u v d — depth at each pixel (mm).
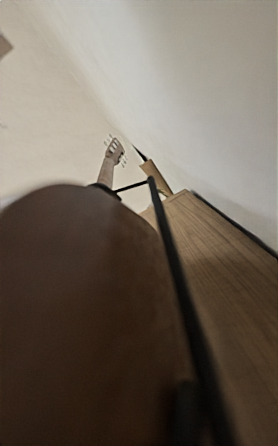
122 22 133
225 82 93
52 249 56
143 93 210
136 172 1925
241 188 176
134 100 265
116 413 55
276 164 107
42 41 752
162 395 88
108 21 150
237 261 253
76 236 71
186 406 91
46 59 810
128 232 139
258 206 174
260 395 167
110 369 60
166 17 94
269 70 70
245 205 202
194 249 307
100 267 79
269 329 191
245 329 202
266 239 230
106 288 77
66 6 209
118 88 292
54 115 1057
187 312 97
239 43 72
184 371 137
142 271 134
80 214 81
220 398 71
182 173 373
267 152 106
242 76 82
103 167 331
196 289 263
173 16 89
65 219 69
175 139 239
